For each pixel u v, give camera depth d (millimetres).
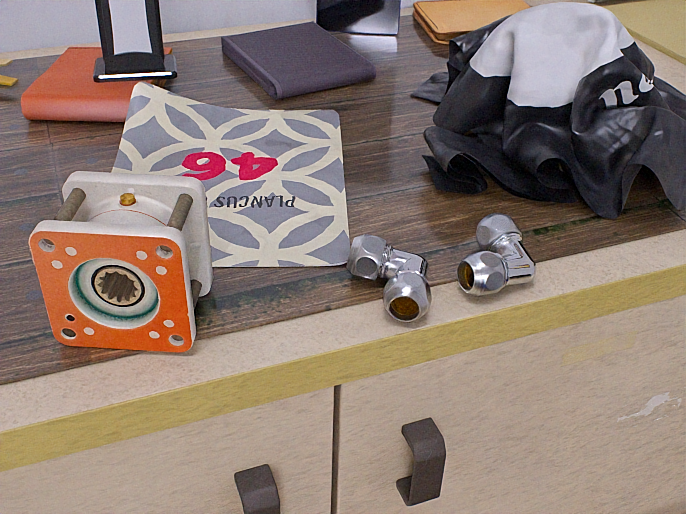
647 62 538
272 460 433
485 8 767
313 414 423
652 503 638
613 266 460
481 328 429
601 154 503
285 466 440
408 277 408
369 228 481
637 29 761
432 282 440
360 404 433
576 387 501
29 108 571
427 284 411
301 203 500
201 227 397
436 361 435
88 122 583
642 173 543
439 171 527
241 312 415
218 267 446
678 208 483
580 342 475
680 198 484
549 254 464
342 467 460
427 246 468
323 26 739
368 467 469
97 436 372
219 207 494
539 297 436
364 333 408
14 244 459
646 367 517
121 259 357
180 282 363
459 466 504
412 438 449
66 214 370
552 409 505
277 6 769
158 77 603
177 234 353
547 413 506
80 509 400
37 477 377
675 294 477
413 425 457
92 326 382
